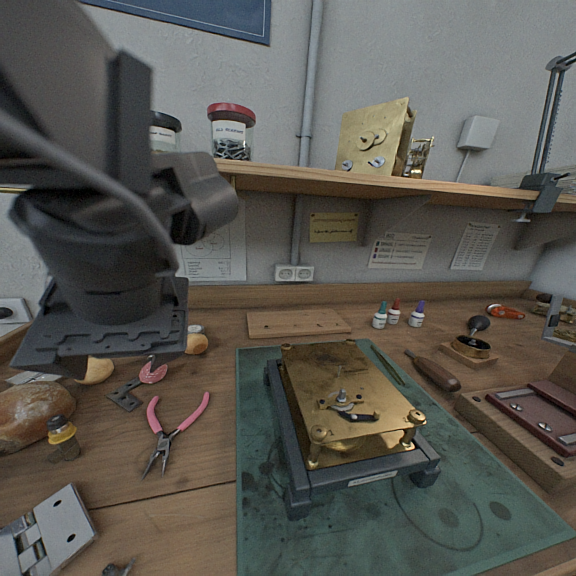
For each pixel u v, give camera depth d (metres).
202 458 0.263
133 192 0.087
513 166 0.714
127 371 0.396
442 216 0.735
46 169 0.076
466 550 0.199
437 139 0.631
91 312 0.143
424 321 0.660
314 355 0.325
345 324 0.587
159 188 0.126
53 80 0.064
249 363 0.432
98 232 0.095
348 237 0.692
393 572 0.184
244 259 0.652
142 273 0.125
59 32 0.063
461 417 0.337
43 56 0.061
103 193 0.101
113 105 0.079
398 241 0.737
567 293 0.829
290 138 0.556
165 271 0.139
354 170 0.477
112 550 0.189
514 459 0.275
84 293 0.124
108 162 0.081
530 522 0.220
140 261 0.112
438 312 0.733
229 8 0.442
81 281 0.114
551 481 0.243
